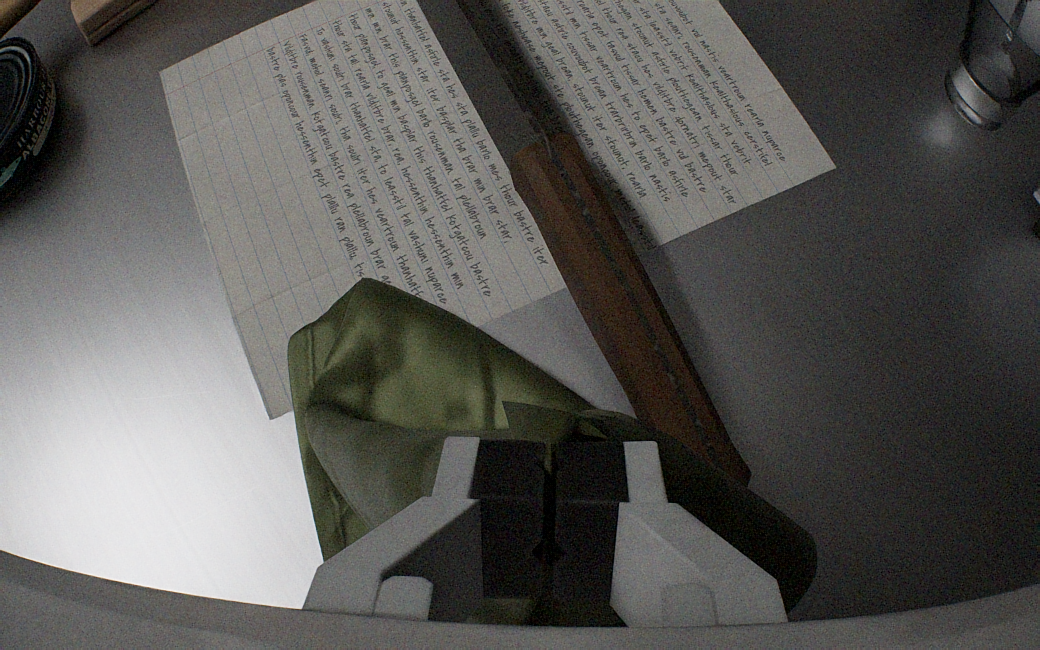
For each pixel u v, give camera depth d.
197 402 0.276
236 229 0.296
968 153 0.314
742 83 0.320
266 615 0.072
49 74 0.309
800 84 0.321
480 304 0.288
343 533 0.262
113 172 0.305
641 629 0.072
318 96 0.315
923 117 0.319
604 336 0.252
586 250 0.242
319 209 0.299
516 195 0.301
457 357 0.269
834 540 0.263
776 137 0.312
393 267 0.292
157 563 0.257
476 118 0.312
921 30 0.336
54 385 0.276
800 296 0.291
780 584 0.149
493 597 0.111
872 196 0.305
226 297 0.288
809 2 0.337
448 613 0.103
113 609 0.069
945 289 0.293
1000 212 0.305
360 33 0.325
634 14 0.330
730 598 0.084
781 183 0.305
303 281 0.290
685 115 0.314
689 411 0.240
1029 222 0.305
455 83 0.317
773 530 0.150
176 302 0.287
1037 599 0.067
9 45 0.294
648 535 0.097
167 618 0.069
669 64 0.322
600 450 0.114
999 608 0.067
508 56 0.321
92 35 0.321
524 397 0.264
